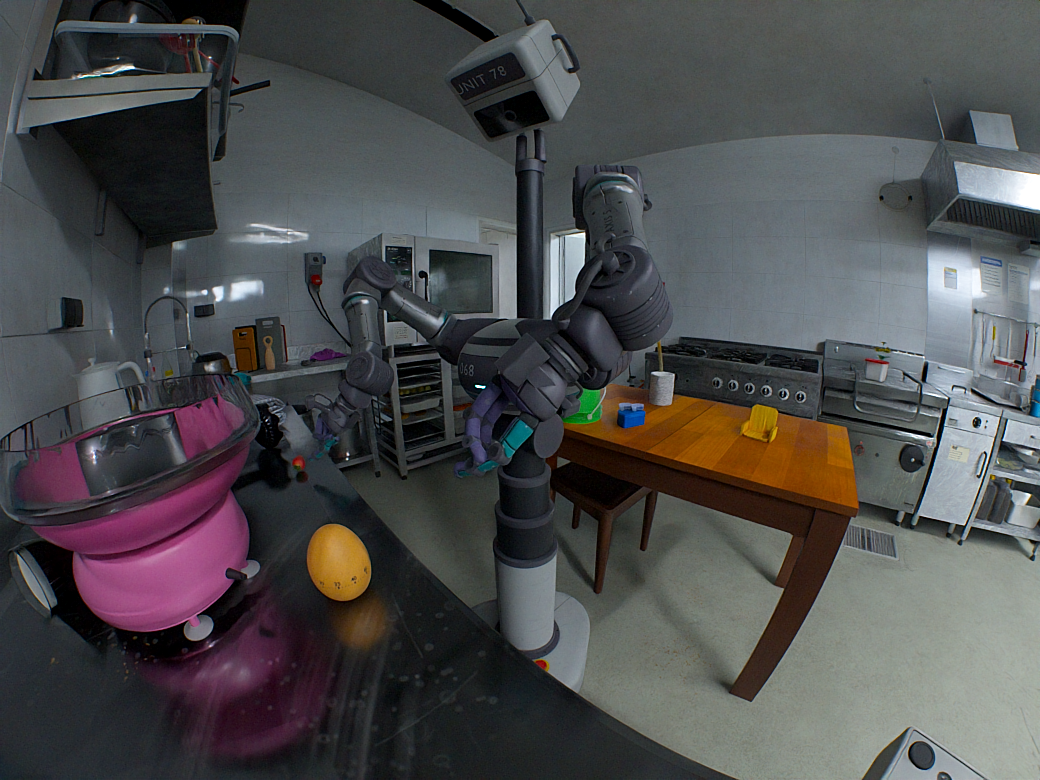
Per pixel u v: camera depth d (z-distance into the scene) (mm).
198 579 190
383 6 1228
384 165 2454
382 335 2053
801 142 1860
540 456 664
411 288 2094
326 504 436
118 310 772
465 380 614
